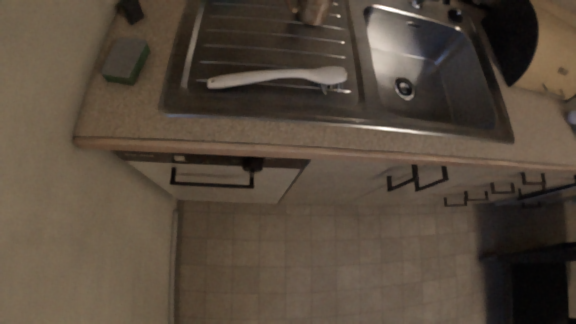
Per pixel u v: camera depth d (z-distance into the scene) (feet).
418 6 2.150
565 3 2.068
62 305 1.199
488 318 4.151
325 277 4.046
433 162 1.743
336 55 1.838
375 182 2.621
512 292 3.703
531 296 3.752
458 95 2.381
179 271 3.754
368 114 1.710
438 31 2.275
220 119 1.559
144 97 1.531
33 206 1.046
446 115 2.455
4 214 0.847
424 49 2.524
